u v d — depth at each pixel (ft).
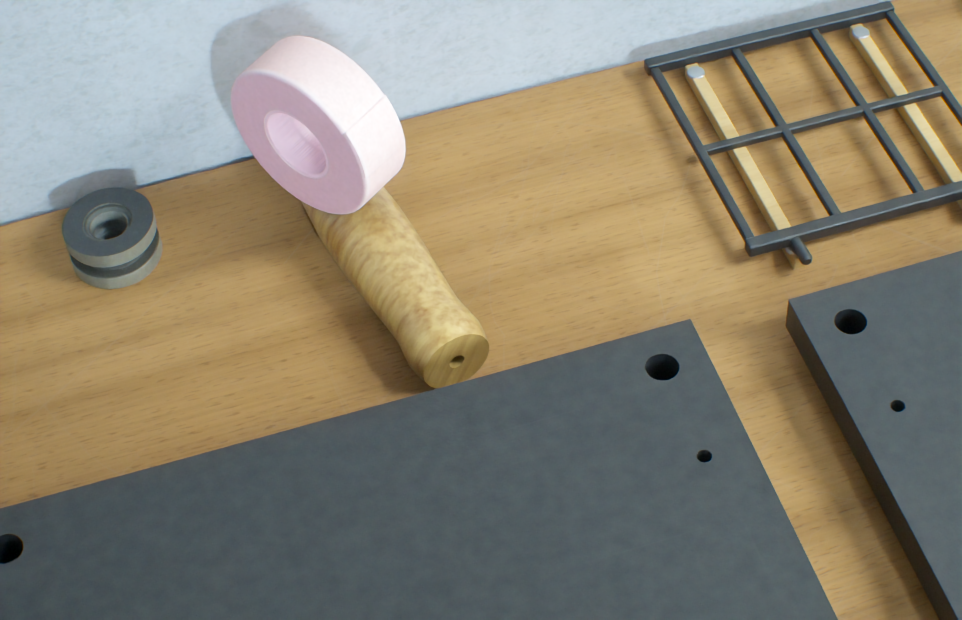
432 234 2.486
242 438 2.287
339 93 2.239
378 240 2.354
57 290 2.458
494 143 2.590
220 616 2.019
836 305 2.276
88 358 2.380
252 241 2.495
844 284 2.296
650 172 2.539
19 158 2.476
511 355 2.348
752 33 2.658
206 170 2.602
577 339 2.359
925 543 2.049
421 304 2.290
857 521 2.162
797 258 2.398
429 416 2.180
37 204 2.549
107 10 2.338
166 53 2.422
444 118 2.627
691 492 2.092
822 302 2.280
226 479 2.136
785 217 2.444
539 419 2.169
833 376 2.206
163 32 2.394
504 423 2.168
